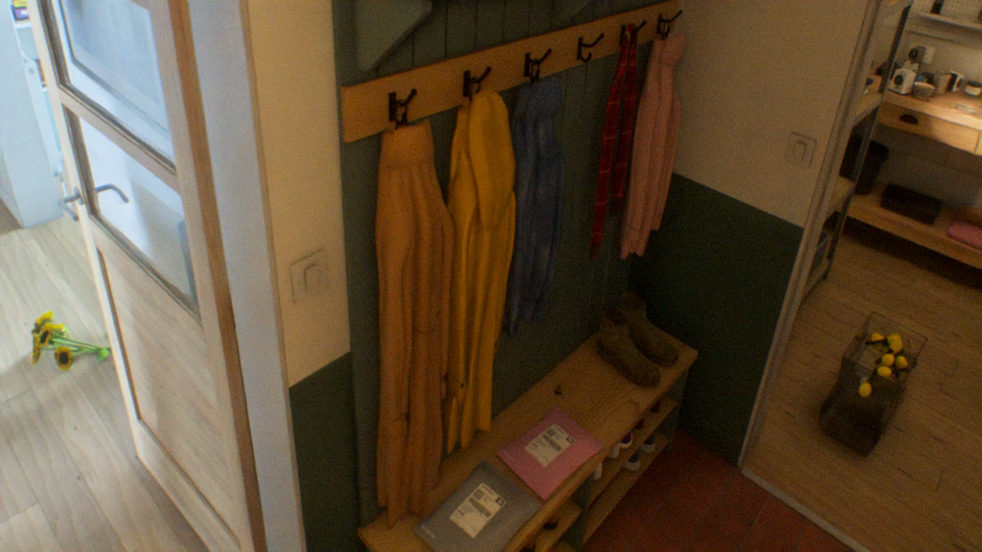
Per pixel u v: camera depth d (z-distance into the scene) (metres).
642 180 2.286
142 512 2.387
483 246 1.639
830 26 2.048
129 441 2.638
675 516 2.548
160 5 1.285
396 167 1.365
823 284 3.967
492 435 2.166
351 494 1.793
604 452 2.146
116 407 2.775
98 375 2.915
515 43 1.644
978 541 2.564
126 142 1.634
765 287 2.452
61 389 2.833
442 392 1.717
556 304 2.304
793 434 2.947
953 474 2.831
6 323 3.143
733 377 2.661
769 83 2.226
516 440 2.131
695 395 2.819
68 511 2.368
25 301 3.284
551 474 2.022
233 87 1.215
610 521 2.506
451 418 1.851
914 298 3.921
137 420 2.412
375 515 1.878
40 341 2.883
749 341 2.564
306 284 1.411
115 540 2.292
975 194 4.273
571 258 2.278
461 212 1.556
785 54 2.164
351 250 1.470
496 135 1.536
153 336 2.015
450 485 1.994
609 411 2.295
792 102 2.193
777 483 2.716
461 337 1.700
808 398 3.145
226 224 1.425
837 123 2.112
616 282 2.642
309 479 1.642
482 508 1.882
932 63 4.228
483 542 1.801
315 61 1.263
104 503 2.405
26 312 3.218
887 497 2.702
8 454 2.545
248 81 1.169
